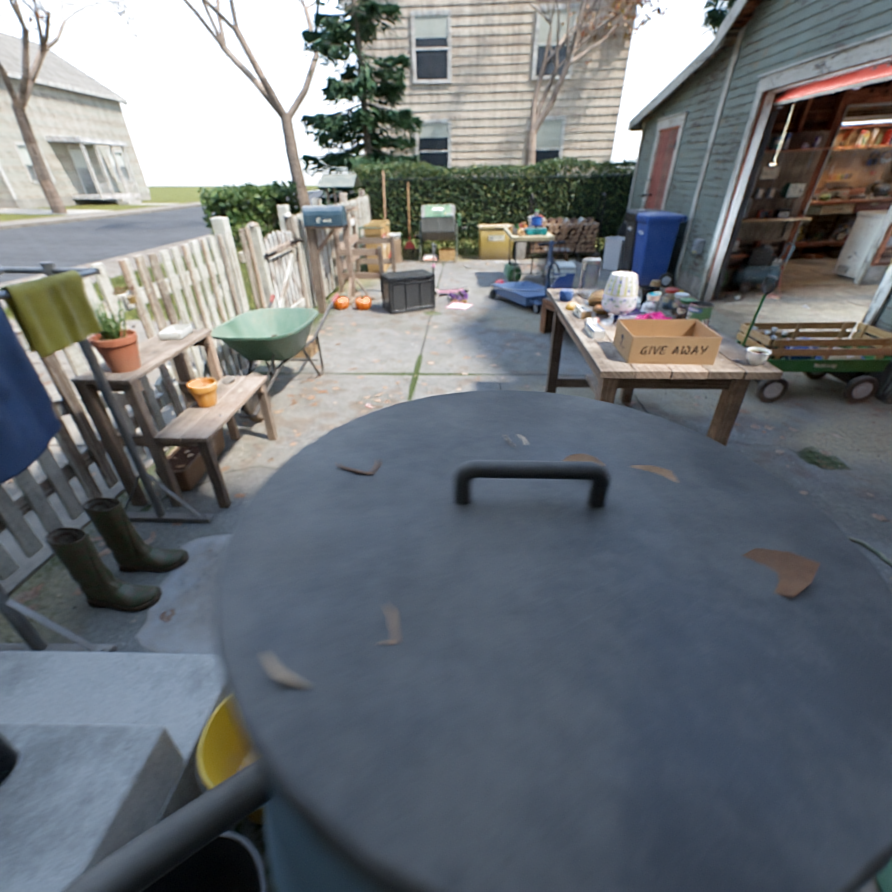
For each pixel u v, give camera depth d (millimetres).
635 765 234
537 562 343
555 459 464
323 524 392
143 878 307
